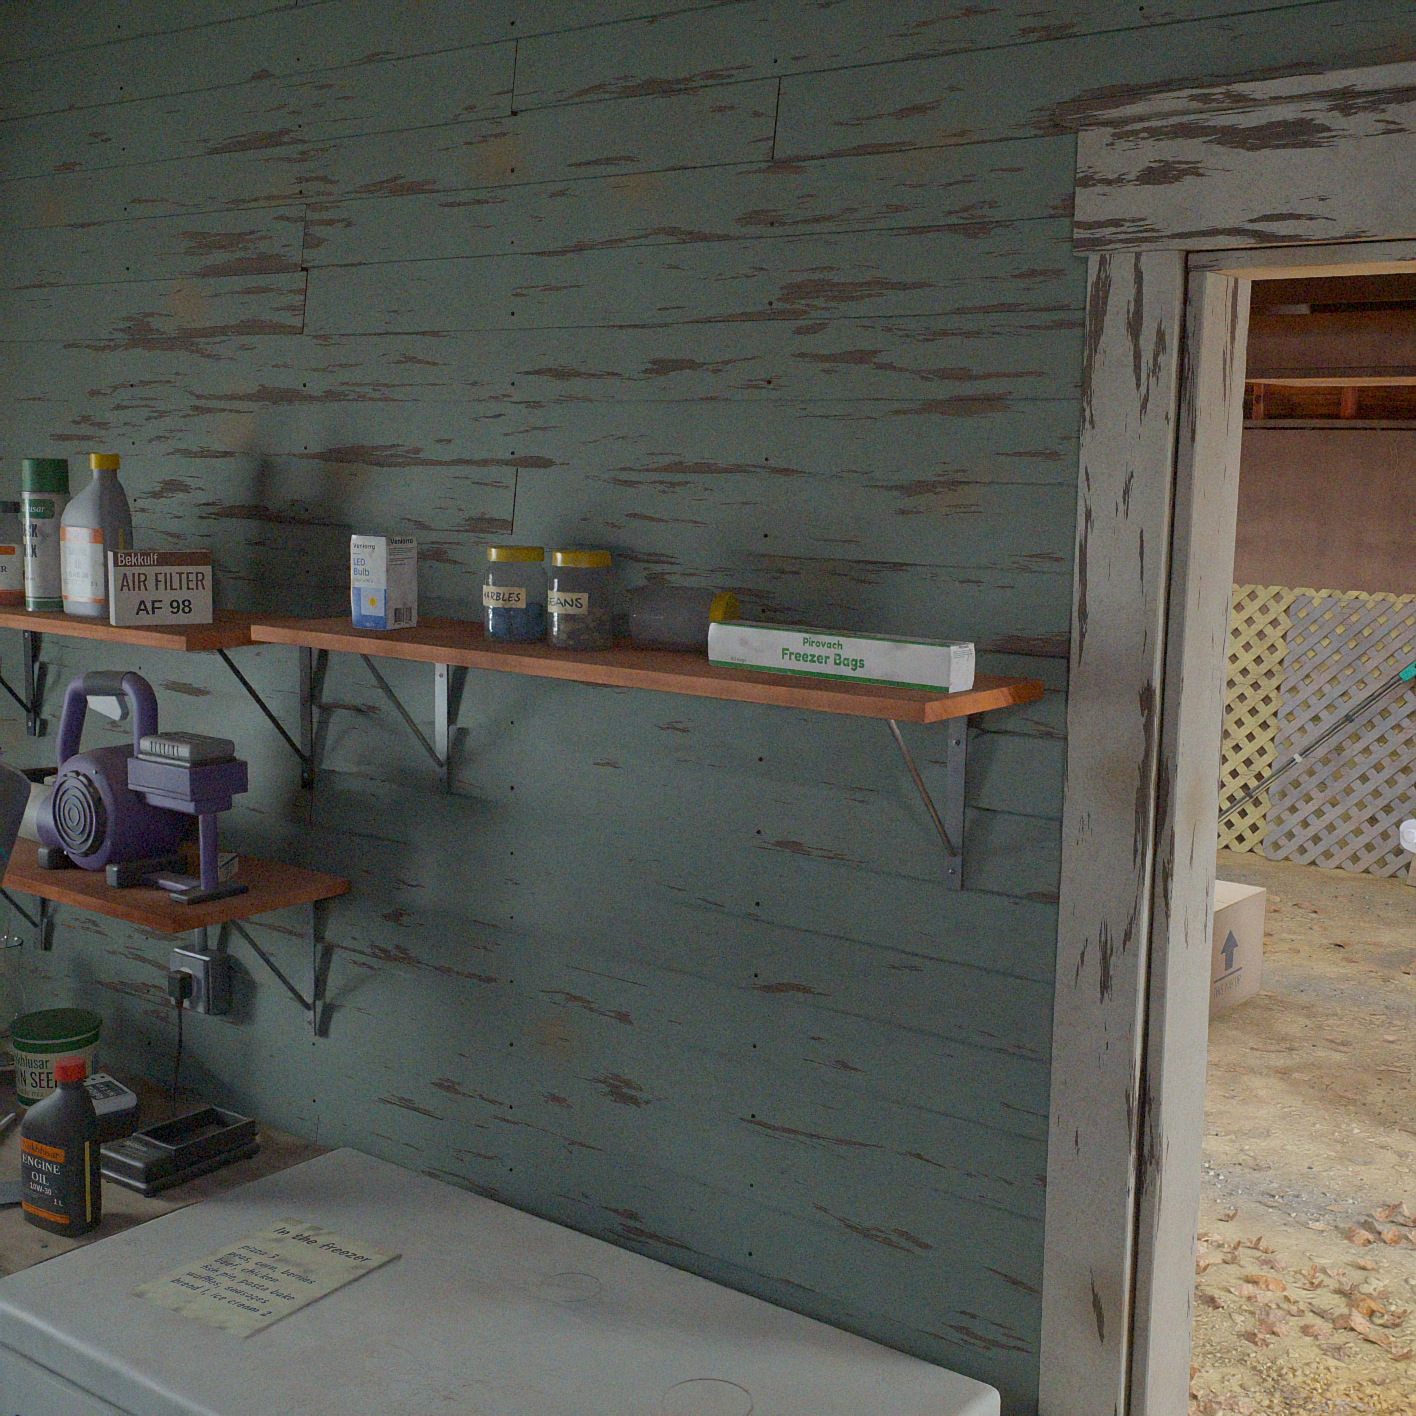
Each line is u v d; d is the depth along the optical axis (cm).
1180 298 178.0
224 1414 186.1
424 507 247.2
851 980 211.8
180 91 269.0
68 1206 238.2
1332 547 823.7
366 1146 268.7
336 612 260.8
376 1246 223.8
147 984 297.8
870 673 185.2
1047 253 187.7
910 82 195.7
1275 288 212.8
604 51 220.6
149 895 251.9
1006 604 194.6
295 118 255.1
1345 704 815.8
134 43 276.0
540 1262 220.5
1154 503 180.4
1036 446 190.4
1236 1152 485.5
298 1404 187.9
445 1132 257.4
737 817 219.6
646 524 223.6
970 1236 205.4
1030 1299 202.0
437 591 247.0
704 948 224.9
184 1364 195.6
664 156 216.0
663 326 219.8
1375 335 206.4
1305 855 823.6
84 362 291.7
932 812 195.4
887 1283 213.1
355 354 253.1
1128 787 185.2
